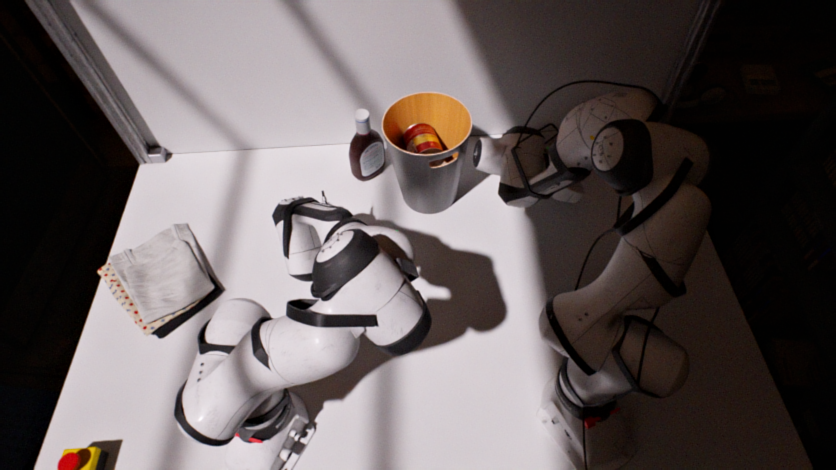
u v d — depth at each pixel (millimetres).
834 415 1703
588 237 1480
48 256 2462
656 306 859
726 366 1260
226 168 1678
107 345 1349
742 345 1288
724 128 2703
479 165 1283
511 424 1202
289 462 1165
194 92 1530
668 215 806
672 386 877
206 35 1385
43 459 1200
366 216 1550
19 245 2316
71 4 1304
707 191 2460
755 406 1206
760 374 1247
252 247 1503
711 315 1335
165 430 1224
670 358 878
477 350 1304
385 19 1371
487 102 1610
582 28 1421
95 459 1153
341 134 1688
